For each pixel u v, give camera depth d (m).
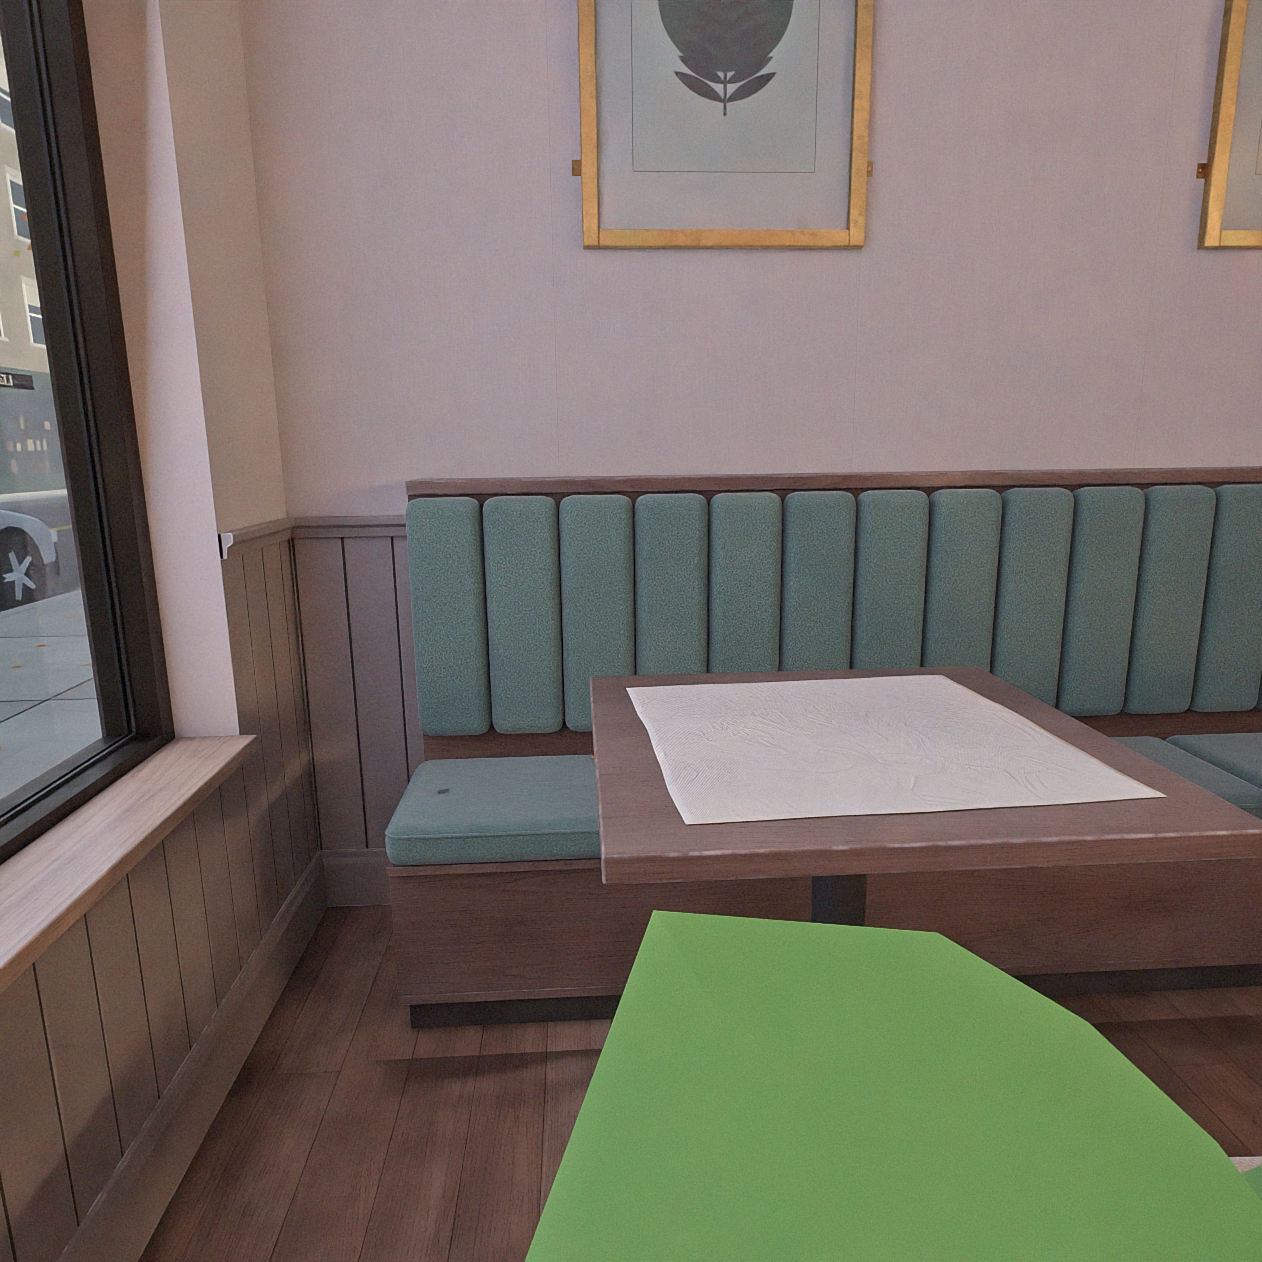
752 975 0.209
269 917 1.840
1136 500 1.919
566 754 2.033
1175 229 2.001
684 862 0.810
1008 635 1.967
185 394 1.568
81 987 1.149
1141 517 1.931
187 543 1.622
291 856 1.989
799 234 1.927
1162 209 1.990
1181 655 2.000
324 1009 1.797
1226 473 1.969
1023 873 1.699
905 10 1.873
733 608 1.914
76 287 1.474
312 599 2.056
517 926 1.657
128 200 1.498
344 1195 1.348
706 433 2.032
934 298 2.000
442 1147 1.438
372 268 1.915
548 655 1.910
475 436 2.001
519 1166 1.398
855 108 1.881
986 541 1.917
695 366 1.999
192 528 1.617
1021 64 1.909
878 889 1.687
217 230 1.658
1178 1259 0.203
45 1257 1.060
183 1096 1.396
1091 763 1.016
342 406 1.970
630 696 1.313
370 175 1.876
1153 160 1.967
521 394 1.988
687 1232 0.188
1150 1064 1.608
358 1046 1.684
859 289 1.986
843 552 1.903
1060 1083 0.222
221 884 1.601
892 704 1.254
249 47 1.813
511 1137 1.457
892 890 1.689
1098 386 2.064
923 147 1.932
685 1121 0.195
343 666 2.094
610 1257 0.187
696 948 0.208
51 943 1.029
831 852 0.817
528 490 1.883
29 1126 1.036
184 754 1.595
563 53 1.850
